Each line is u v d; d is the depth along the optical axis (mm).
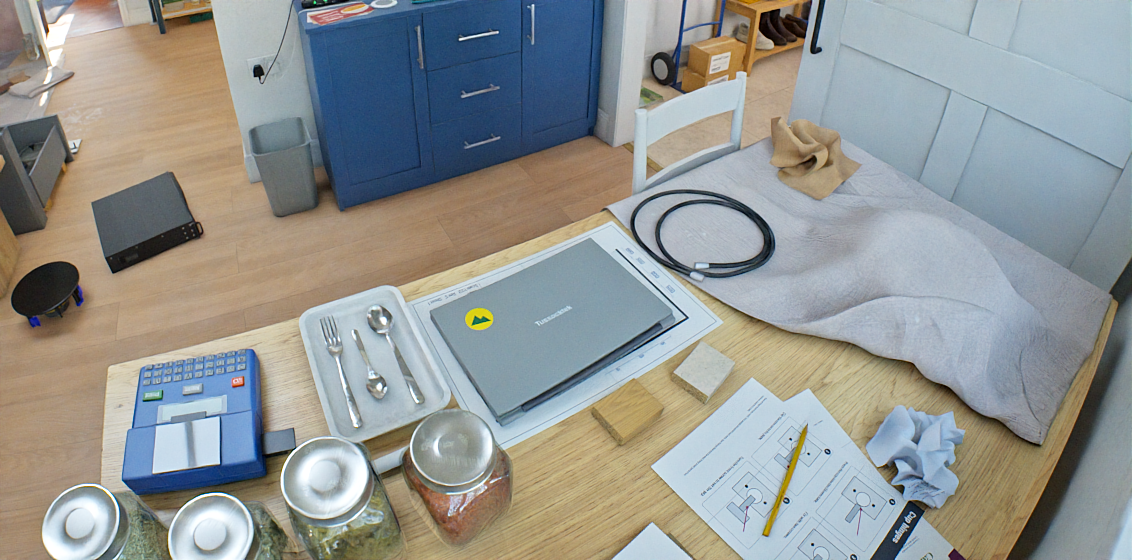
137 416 554
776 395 625
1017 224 930
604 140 2608
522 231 2043
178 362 641
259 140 2172
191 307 1638
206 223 2054
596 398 654
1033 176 892
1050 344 564
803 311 745
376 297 820
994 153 978
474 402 656
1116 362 544
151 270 1781
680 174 1220
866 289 694
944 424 480
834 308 722
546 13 2263
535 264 871
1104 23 720
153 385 602
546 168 2427
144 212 1965
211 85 3261
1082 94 772
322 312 781
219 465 506
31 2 3345
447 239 2009
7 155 1764
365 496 405
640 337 722
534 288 822
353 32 1900
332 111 1967
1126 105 686
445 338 742
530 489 540
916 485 449
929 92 1122
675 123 1167
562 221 2089
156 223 1908
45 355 1355
